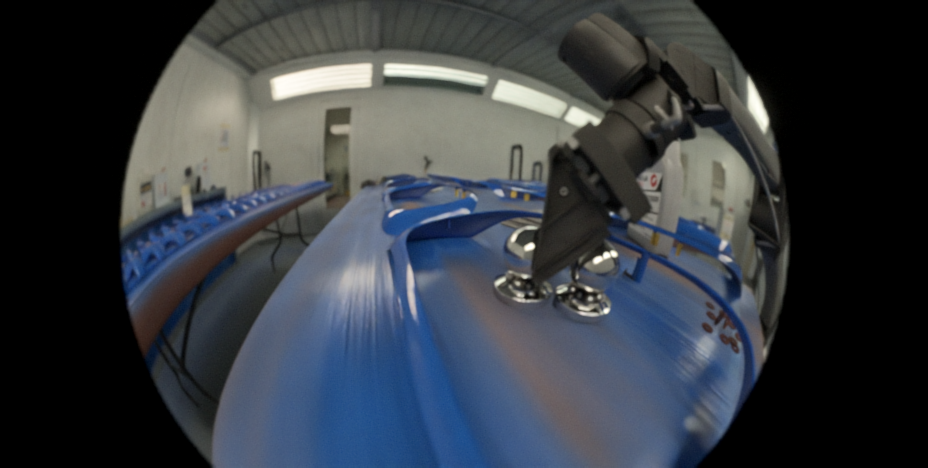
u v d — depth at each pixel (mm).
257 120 1755
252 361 78
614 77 92
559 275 232
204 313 677
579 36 88
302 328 126
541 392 92
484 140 3058
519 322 156
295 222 2489
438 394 68
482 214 318
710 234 384
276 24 620
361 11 960
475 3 990
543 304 173
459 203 404
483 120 2944
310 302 158
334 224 409
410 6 1023
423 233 324
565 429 64
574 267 156
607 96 115
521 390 95
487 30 1434
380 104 2405
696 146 1735
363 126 2436
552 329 145
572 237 140
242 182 1781
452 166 3035
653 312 141
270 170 2116
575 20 909
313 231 2622
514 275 180
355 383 93
